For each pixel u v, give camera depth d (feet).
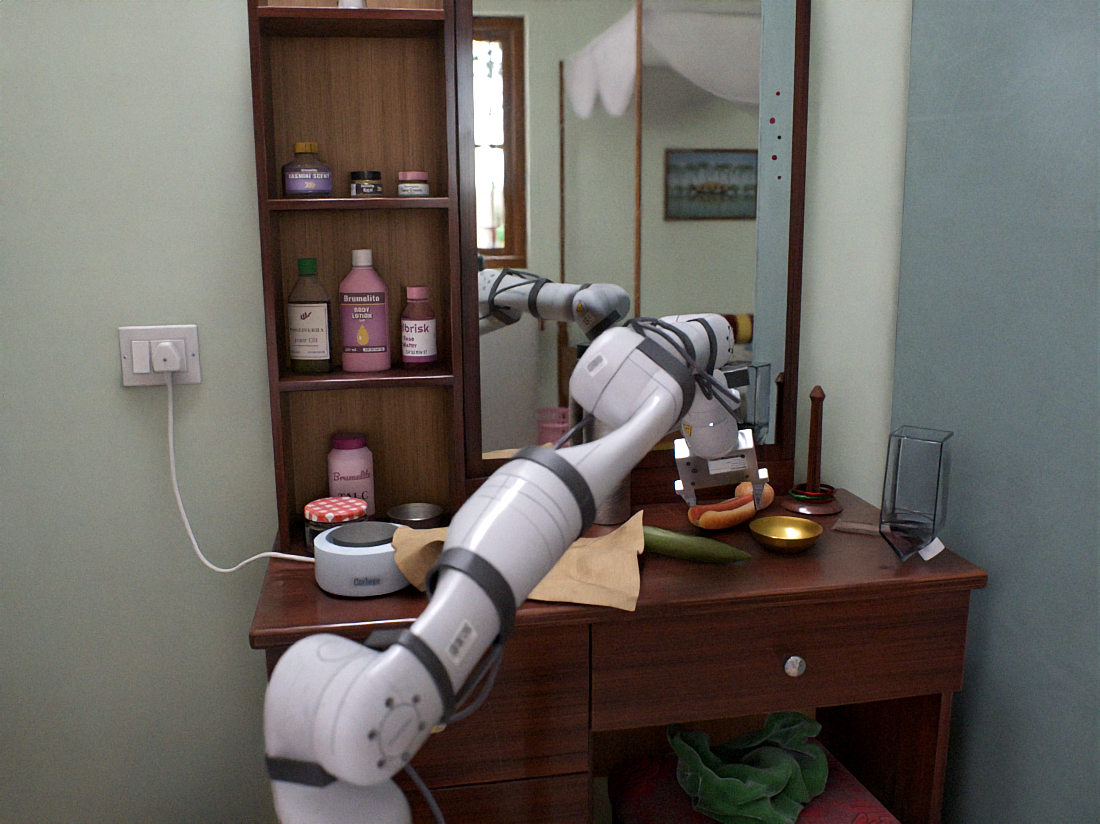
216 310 4.729
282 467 4.396
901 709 4.728
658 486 5.162
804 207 5.011
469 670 2.478
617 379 3.063
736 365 4.758
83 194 4.521
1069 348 3.968
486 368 4.866
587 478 2.785
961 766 4.849
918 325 5.093
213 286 4.705
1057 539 4.089
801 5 4.803
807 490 5.060
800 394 5.367
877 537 4.613
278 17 4.033
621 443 2.899
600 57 4.673
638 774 4.545
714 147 4.857
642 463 5.118
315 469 4.879
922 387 5.082
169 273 4.657
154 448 4.801
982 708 4.660
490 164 4.678
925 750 4.522
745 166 4.904
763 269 5.025
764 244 5.000
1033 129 4.116
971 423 4.668
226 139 4.589
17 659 4.879
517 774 3.993
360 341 4.544
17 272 4.534
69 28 4.373
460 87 4.591
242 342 4.781
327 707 2.205
